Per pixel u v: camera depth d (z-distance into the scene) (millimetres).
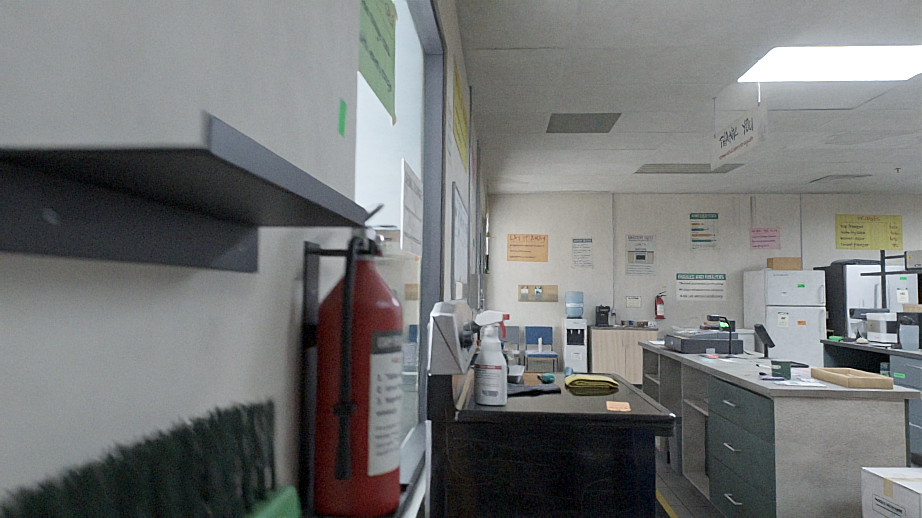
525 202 8386
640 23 3052
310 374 705
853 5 2828
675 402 4361
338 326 655
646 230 8244
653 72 3733
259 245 563
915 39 3194
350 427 645
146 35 381
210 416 413
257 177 306
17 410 280
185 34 428
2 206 268
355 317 653
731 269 8130
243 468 391
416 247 1950
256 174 302
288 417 643
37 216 288
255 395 556
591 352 7842
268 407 439
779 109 4458
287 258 637
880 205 8050
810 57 3476
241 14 520
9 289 275
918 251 4853
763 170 6638
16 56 278
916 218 8006
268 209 429
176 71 416
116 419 354
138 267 374
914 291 7147
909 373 4371
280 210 434
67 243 309
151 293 389
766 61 3546
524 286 8286
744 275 7994
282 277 623
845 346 5179
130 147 254
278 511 409
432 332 1480
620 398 1660
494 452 1450
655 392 4881
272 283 595
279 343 615
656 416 1431
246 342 535
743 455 2816
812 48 3349
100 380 339
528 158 6179
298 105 668
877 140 5292
